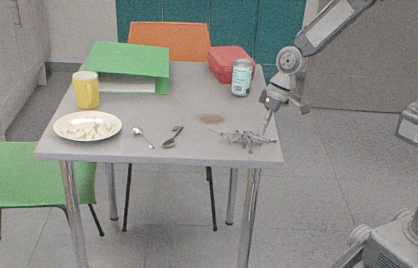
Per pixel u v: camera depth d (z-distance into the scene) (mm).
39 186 1768
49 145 1399
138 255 2197
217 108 1632
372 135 3197
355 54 3251
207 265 2161
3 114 2862
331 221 2446
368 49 3223
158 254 2207
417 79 3319
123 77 1785
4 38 2853
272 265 2175
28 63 3272
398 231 1614
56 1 3559
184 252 2224
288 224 2415
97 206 2479
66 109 1587
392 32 3144
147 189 2614
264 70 3355
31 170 1858
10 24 2935
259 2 3083
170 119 1556
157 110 1605
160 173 2744
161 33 2193
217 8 3110
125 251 2216
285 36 3211
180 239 2296
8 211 2421
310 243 2305
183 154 1385
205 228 2367
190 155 1382
